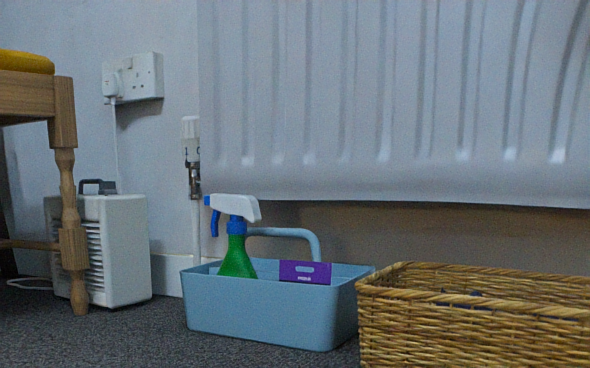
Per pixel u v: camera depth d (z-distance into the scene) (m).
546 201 0.629
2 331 0.939
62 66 1.205
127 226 1.014
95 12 1.104
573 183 0.601
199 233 1.008
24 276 1.467
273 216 0.982
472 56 0.637
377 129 0.729
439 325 0.620
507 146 0.643
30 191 1.397
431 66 0.670
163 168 1.108
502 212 0.753
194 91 1.012
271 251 1.004
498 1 0.596
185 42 0.994
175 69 1.024
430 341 0.634
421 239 0.835
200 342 0.845
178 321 0.972
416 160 0.707
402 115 0.701
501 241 0.765
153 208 1.154
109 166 1.200
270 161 0.838
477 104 0.643
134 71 1.046
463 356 0.616
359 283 0.674
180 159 1.075
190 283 0.869
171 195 1.114
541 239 0.731
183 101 1.033
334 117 0.758
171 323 0.960
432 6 0.647
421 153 0.706
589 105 0.572
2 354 0.815
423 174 0.707
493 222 0.764
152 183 1.137
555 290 0.710
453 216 0.797
